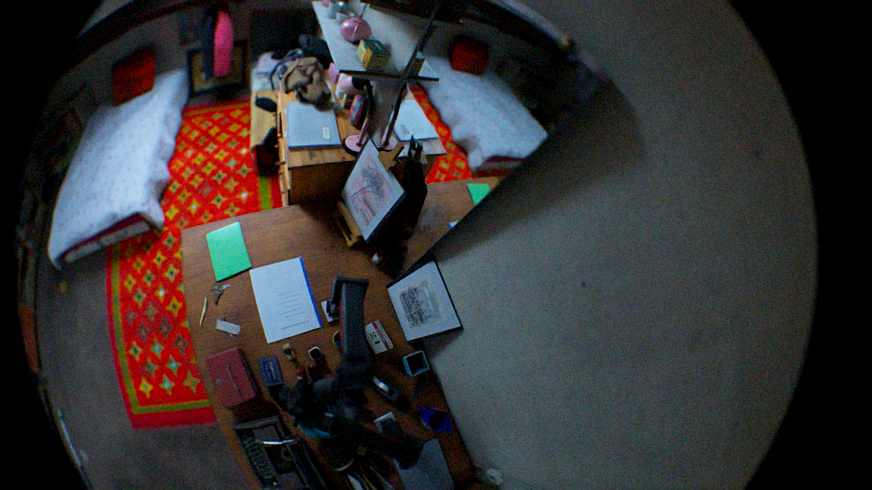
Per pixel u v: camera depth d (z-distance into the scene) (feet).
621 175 1.057
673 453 0.662
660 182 0.854
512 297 2.017
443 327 2.914
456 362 2.972
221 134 5.688
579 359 1.506
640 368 1.066
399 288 3.463
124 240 3.351
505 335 2.164
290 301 3.035
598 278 1.324
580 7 0.779
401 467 1.532
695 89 0.458
